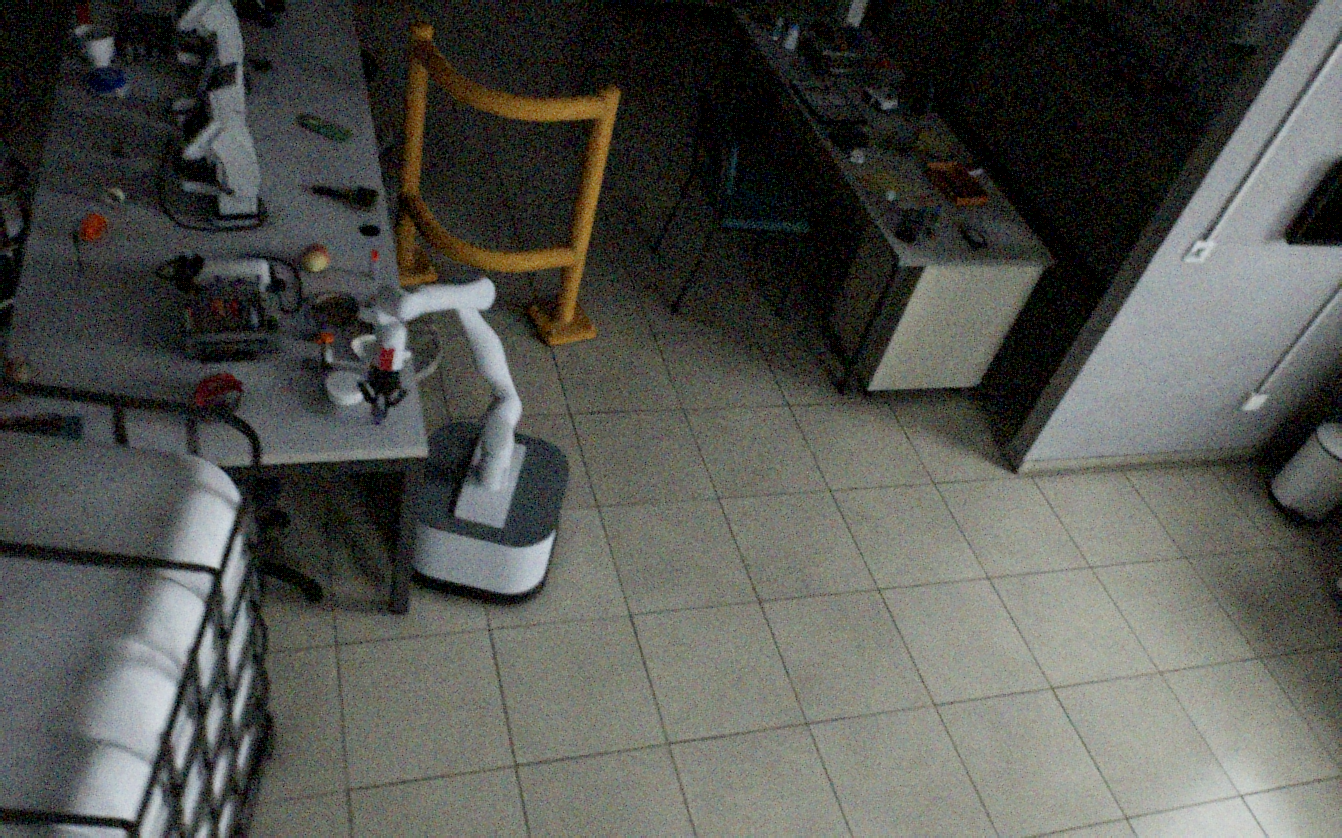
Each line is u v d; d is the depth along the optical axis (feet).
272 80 13.109
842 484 13.767
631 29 21.914
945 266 13.577
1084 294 18.230
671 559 12.325
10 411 8.768
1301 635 13.524
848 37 17.487
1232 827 11.307
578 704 10.765
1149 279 12.477
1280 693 12.767
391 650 10.766
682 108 19.985
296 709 10.122
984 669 12.119
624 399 14.063
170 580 6.566
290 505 11.774
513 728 10.436
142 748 6.009
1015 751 11.427
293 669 10.404
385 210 11.717
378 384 9.191
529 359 14.237
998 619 12.688
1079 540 13.926
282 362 9.782
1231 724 12.284
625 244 16.536
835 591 12.485
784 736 10.985
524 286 15.306
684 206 17.633
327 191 11.650
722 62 21.690
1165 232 12.062
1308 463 14.748
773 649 11.724
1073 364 13.503
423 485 11.071
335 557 11.413
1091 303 18.073
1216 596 13.709
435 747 10.136
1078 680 12.283
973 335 14.660
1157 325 13.129
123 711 5.989
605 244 16.429
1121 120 17.467
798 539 12.942
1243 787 11.700
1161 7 18.174
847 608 12.341
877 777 10.868
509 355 14.213
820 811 10.475
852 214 16.472
